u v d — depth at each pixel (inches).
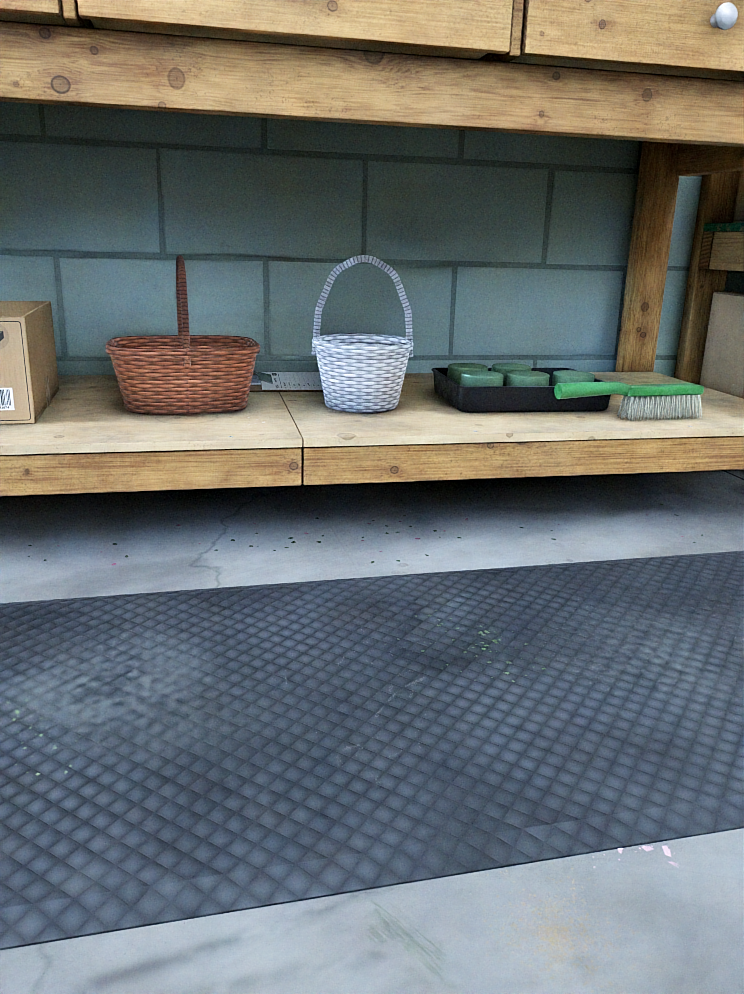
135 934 23.27
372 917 24.10
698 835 27.86
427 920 24.05
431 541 54.41
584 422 55.44
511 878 25.74
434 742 31.98
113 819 27.27
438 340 76.41
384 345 54.28
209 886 24.69
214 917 23.93
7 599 44.03
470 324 76.63
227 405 54.76
